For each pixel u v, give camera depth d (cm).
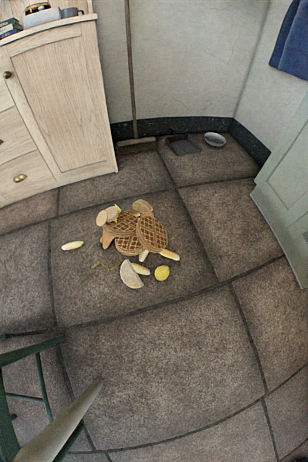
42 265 73.8
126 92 87.9
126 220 75.6
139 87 87.0
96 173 100.4
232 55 71.3
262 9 35.6
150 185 99.8
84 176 99.0
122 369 55.4
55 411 42.1
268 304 68.9
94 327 63.0
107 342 60.4
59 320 62.7
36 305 64.5
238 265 78.2
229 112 119.4
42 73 38.3
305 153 49.5
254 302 69.6
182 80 87.9
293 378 50.0
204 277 75.2
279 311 67.1
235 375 54.1
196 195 97.6
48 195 94.7
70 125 64.5
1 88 34.3
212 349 60.1
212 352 59.5
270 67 65.5
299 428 34.3
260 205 93.8
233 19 46.3
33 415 38.6
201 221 89.2
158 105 103.4
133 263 74.6
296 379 49.4
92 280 72.4
